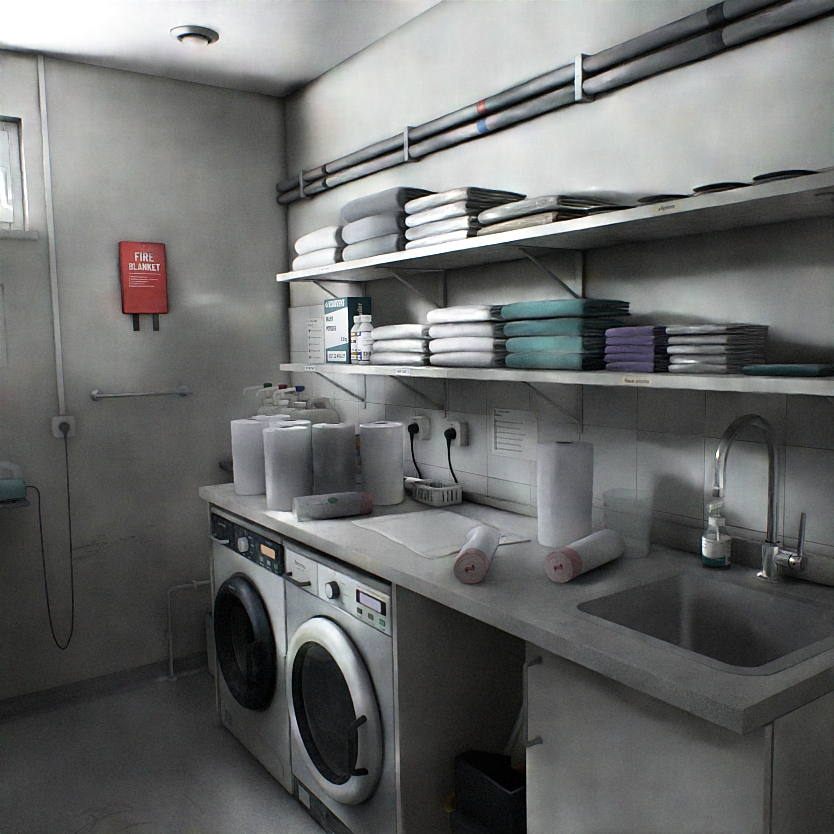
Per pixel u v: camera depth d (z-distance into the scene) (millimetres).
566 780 1482
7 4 2535
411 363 2456
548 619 1460
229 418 3506
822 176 1290
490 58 2397
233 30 2780
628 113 1988
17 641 3073
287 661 2317
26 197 2992
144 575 3338
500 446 2466
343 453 2511
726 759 1191
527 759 1570
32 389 3043
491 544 1797
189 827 2362
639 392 2007
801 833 1210
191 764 2717
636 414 2020
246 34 2818
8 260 2967
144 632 3354
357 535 2122
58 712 3124
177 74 3220
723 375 1529
